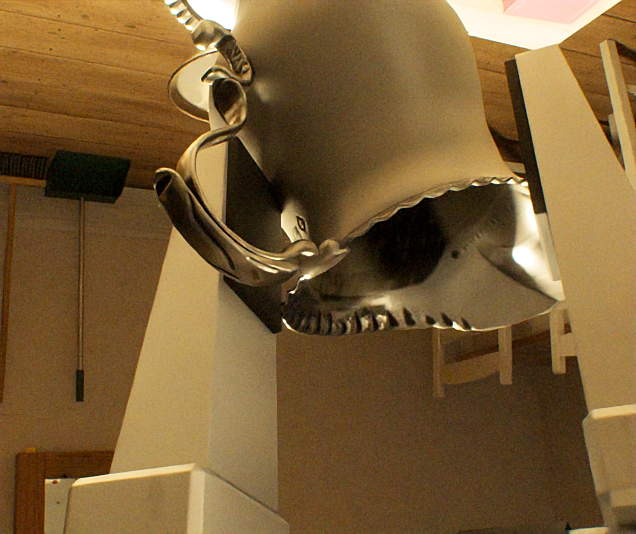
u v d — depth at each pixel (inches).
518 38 34.75
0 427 111.31
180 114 104.66
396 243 7.70
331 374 134.70
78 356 114.95
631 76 100.83
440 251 7.51
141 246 126.65
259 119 6.54
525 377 151.55
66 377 116.71
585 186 4.77
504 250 7.21
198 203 4.83
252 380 5.72
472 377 107.04
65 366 117.06
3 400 112.37
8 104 99.94
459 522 137.53
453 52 6.53
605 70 91.88
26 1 80.00
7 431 111.55
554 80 5.25
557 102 5.16
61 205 122.12
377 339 140.20
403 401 139.14
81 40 87.07
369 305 7.37
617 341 4.24
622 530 4.02
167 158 117.76
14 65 91.27
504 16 33.08
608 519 4.09
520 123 5.24
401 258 7.61
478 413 144.99
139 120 105.74
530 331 111.26
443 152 6.01
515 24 33.69
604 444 3.86
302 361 133.09
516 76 5.43
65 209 122.21
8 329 115.11
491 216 7.14
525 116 5.25
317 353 134.63
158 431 5.08
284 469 126.90
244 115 5.88
